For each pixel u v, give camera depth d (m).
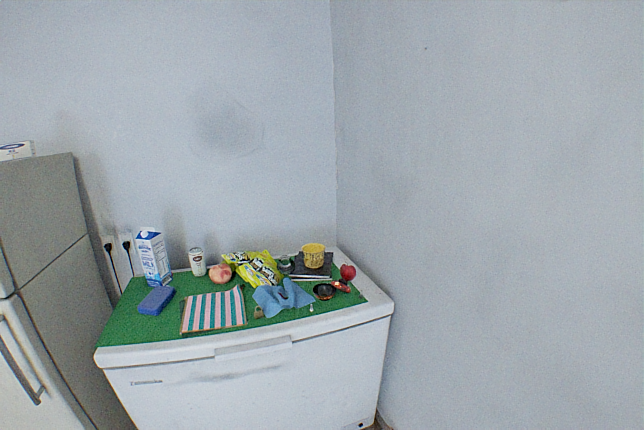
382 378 1.142
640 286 0.269
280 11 1.163
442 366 0.745
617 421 0.273
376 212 1.094
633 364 0.266
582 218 0.360
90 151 1.050
